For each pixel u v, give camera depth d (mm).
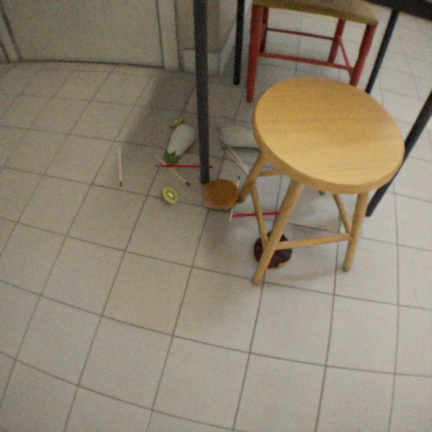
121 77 1459
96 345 853
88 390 786
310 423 750
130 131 1270
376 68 1187
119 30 1352
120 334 872
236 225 1058
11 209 1078
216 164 1185
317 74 1492
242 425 752
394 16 992
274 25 1736
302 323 895
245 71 1482
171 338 874
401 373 808
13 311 888
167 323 893
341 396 785
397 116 1356
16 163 1190
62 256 991
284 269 981
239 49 1277
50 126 1294
